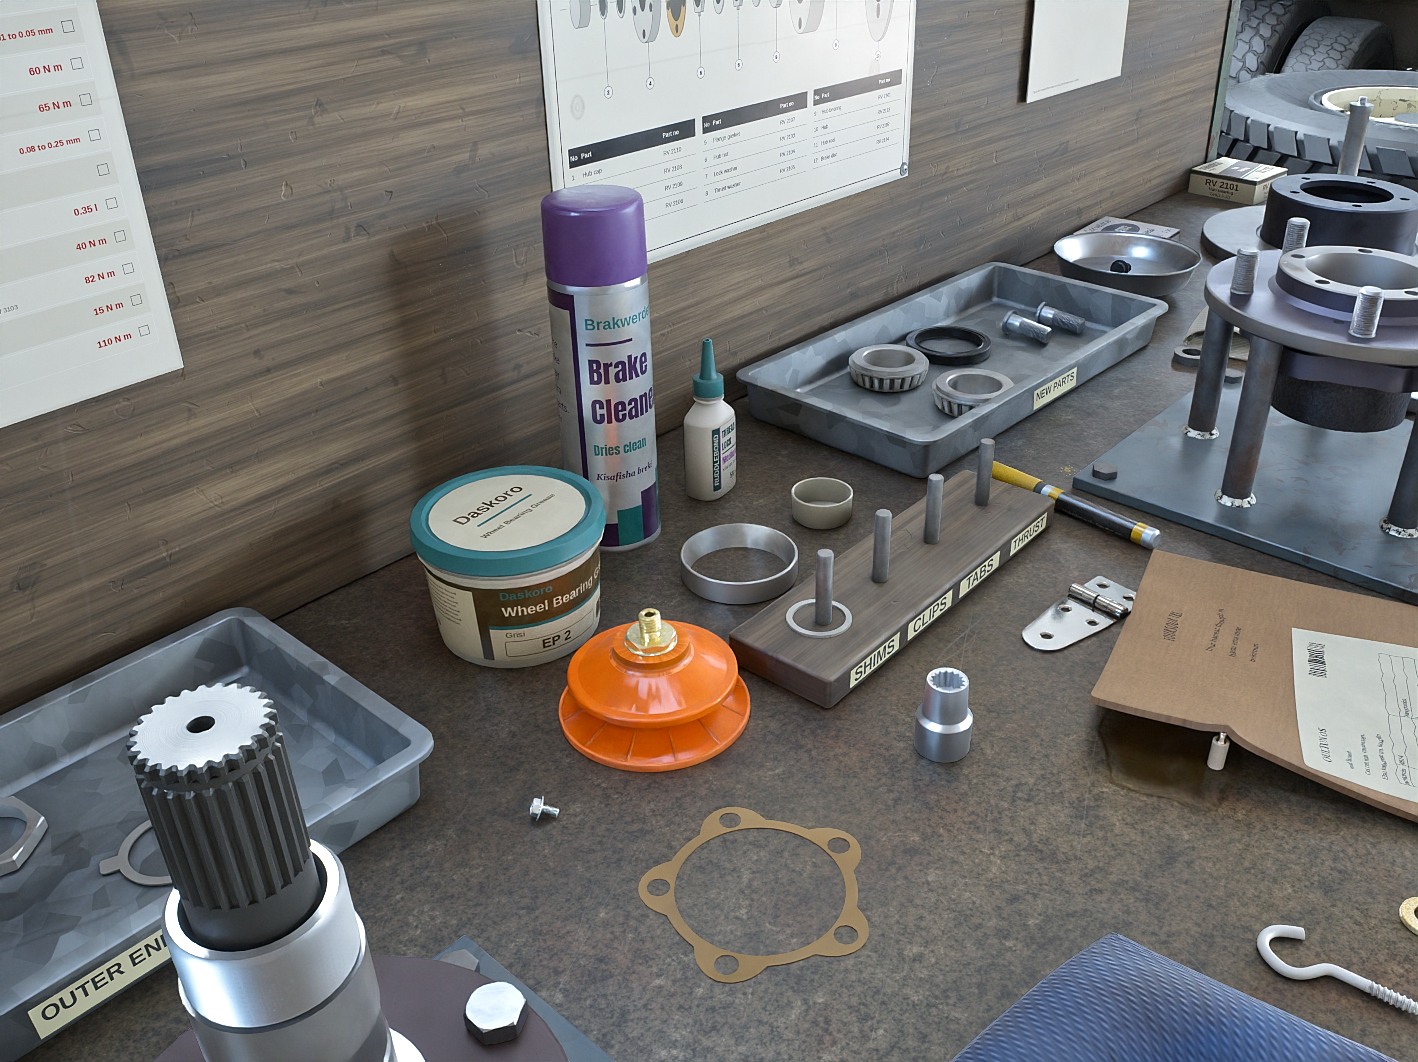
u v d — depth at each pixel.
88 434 0.652
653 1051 0.500
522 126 0.797
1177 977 0.497
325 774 0.649
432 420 0.823
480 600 0.704
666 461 0.964
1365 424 0.839
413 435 0.816
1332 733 0.650
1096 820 0.609
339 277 0.734
